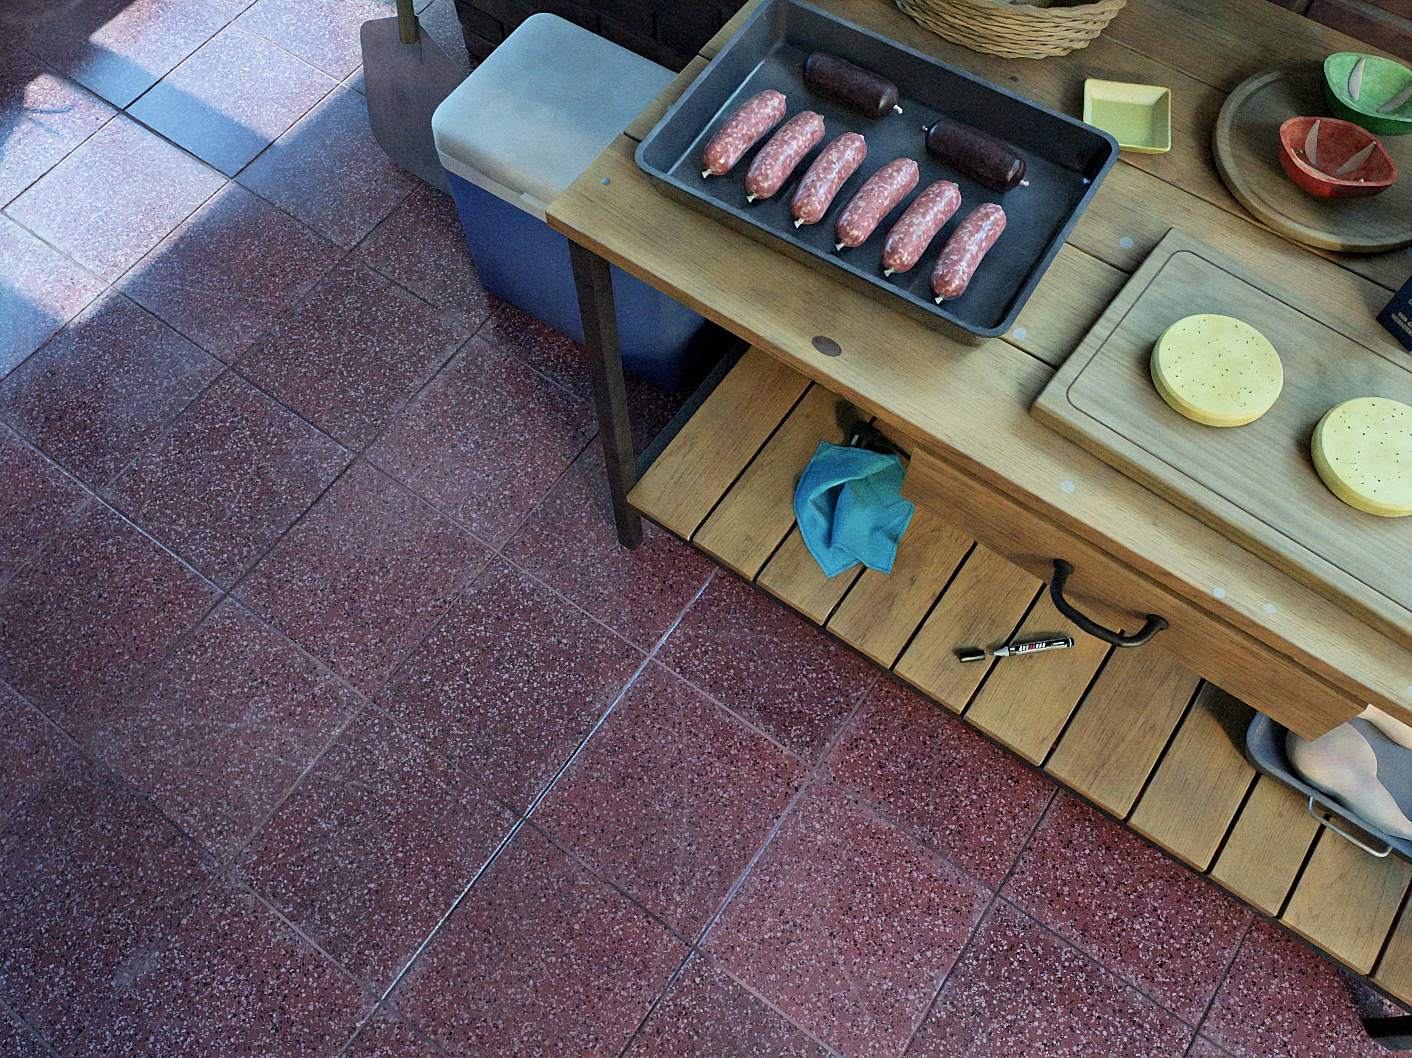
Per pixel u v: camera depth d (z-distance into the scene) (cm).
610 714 176.3
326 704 177.5
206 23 241.0
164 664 180.6
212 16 241.9
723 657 180.0
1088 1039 156.2
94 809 171.1
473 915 164.0
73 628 183.4
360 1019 158.3
